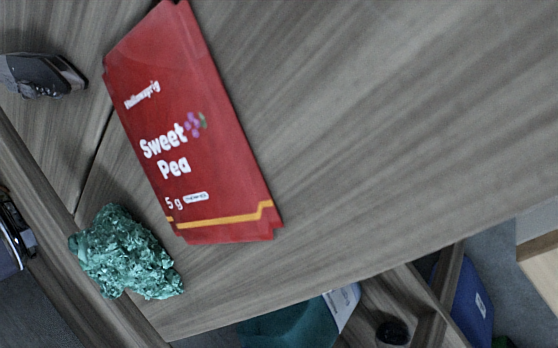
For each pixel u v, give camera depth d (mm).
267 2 109
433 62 89
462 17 81
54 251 344
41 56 202
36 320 485
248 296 184
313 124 119
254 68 122
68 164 251
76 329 467
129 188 208
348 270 137
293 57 112
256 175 140
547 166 83
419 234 113
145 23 137
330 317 583
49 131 249
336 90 109
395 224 117
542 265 159
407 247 118
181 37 129
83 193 255
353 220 126
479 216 99
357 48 100
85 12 165
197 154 151
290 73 115
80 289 346
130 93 161
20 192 333
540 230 171
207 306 215
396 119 102
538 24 72
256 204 145
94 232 196
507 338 982
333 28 101
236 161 141
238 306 194
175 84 141
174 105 146
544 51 74
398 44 93
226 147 139
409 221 113
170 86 143
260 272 169
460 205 101
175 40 131
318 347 543
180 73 137
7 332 456
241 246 168
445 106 92
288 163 132
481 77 84
